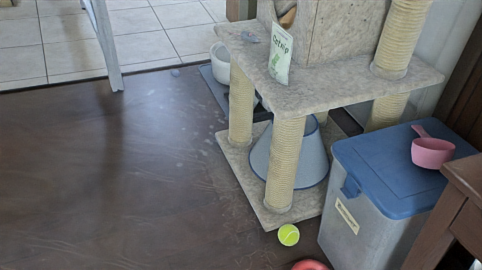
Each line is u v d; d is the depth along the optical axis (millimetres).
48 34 2186
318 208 1343
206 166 1510
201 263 1210
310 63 1133
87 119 1686
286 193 1264
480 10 1112
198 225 1310
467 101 1110
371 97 1060
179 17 2417
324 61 1148
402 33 1019
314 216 1350
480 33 1026
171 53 2110
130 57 2062
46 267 1191
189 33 2279
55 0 2486
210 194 1409
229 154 1520
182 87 1887
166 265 1202
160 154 1549
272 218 1305
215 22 2395
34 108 1724
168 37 2237
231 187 1437
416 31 1020
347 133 1683
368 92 1056
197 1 2596
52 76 1904
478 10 1117
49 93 1806
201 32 2294
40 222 1304
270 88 1054
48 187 1410
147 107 1763
